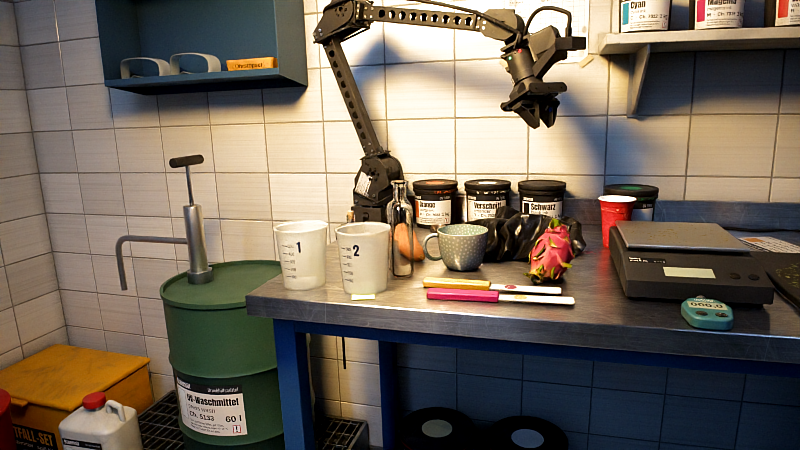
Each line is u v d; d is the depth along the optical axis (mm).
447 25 1130
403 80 1468
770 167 1255
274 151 1631
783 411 1368
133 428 1457
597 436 1534
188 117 1693
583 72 1332
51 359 1876
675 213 1324
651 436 1488
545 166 1410
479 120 1433
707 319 719
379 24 1453
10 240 1834
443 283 925
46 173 1926
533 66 1050
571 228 1160
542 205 1306
